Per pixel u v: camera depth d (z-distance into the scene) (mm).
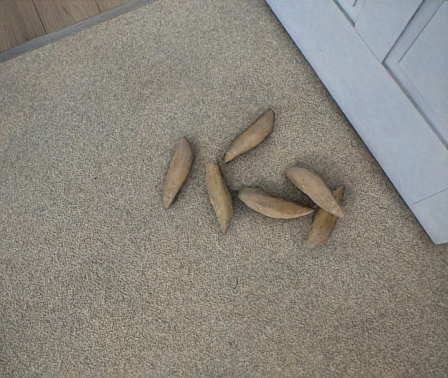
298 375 777
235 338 801
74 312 822
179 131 956
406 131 748
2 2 1093
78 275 847
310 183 828
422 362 782
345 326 806
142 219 885
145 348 797
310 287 832
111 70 1016
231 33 1049
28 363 791
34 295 834
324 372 779
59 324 814
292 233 871
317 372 779
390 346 793
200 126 960
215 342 799
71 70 1017
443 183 717
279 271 844
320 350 792
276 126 958
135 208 894
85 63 1024
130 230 877
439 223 791
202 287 835
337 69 882
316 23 873
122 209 894
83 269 851
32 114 977
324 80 968
